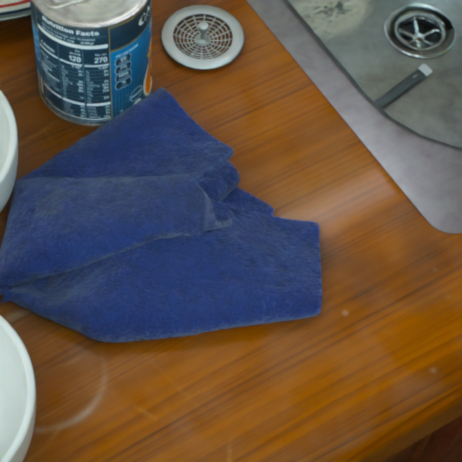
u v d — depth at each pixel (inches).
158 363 34.31
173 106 37.92
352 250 36.46
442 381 34.41
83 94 37.04
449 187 38.49
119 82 36.89
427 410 34.15
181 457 32.93
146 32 36.33
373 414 33.81
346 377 34.34
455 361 34.75
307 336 34.94
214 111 38.84
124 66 36.43
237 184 37.05
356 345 34.87
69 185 35.57
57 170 36.92
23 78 39.18
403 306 35.57
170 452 32.99
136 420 33.41
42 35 35.75
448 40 49.79
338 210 37.16
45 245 34.64
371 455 33.89
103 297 34.17
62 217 34.94
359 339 34.97
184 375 34.16
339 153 38.23
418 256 36.46
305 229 36.57
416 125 47.62
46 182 35.89
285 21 41.65
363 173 37.89
